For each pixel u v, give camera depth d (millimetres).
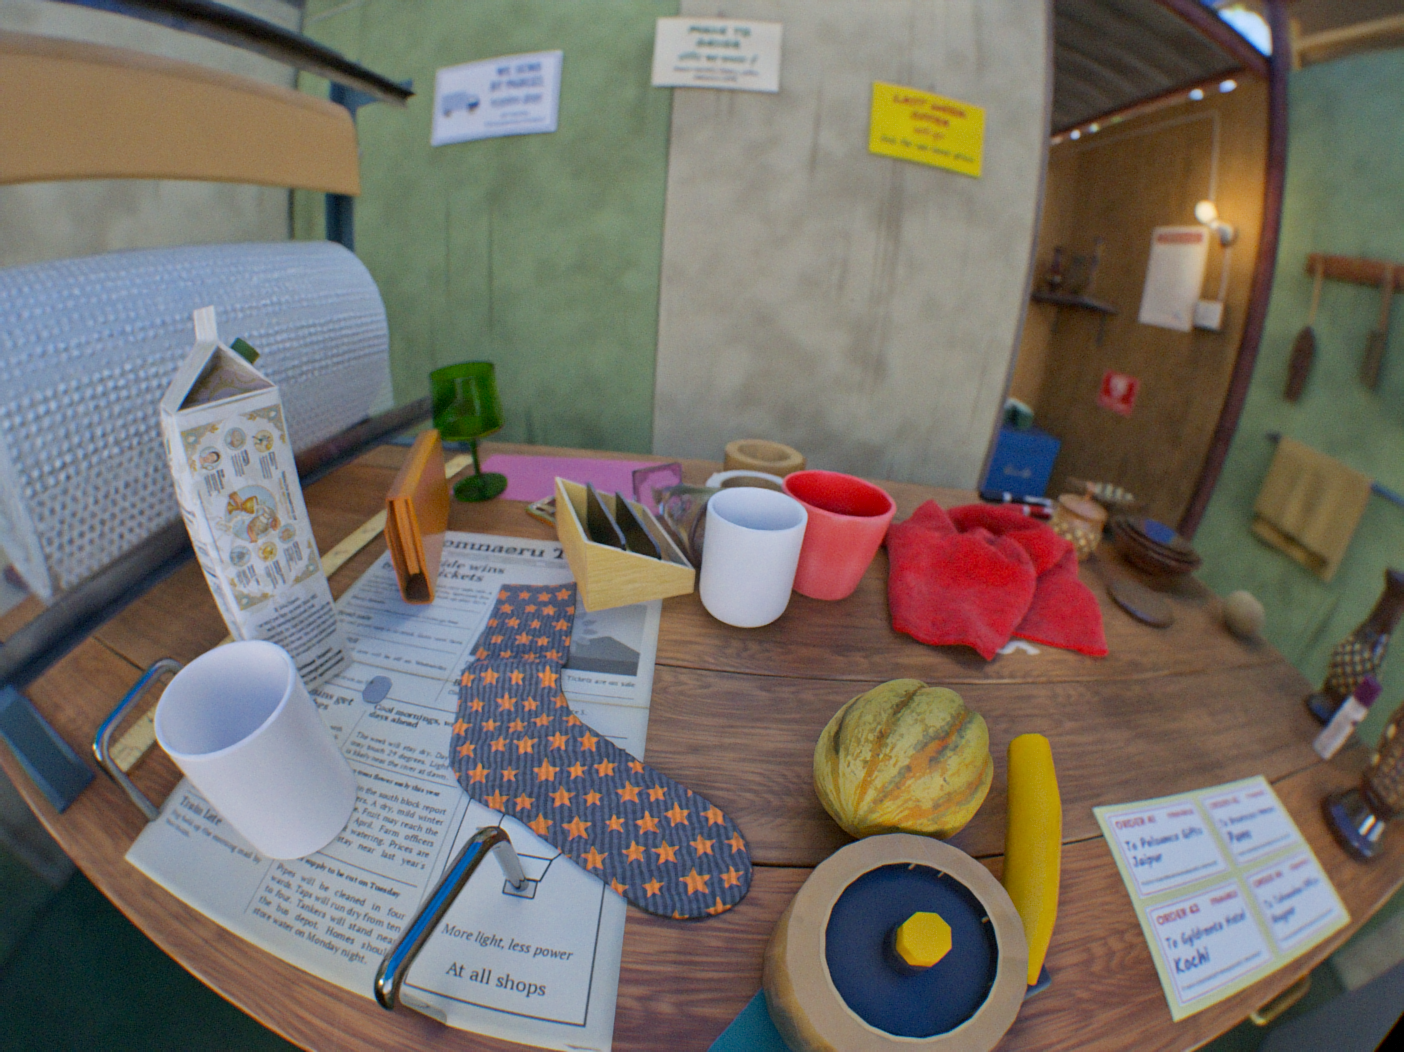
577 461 688
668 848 214
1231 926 111
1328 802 138
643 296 1134
